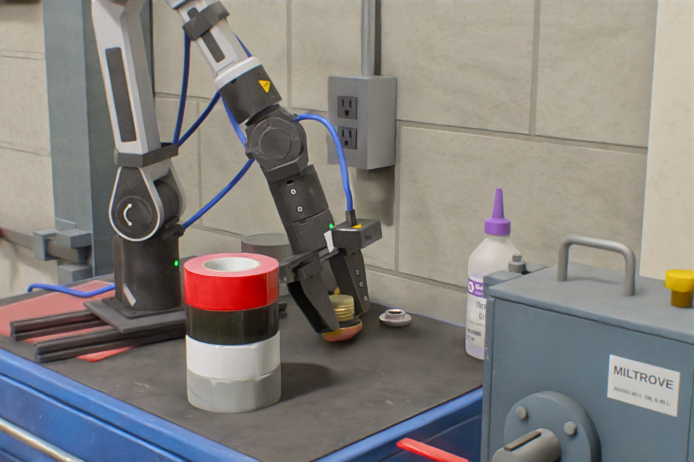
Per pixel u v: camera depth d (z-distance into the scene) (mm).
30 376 1173
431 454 796
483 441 810
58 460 1080
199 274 1028
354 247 1185
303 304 1220
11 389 1207
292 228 1218
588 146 1209
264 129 1196
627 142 1175
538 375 767
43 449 1097
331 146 1404
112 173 1690
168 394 1098
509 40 1257
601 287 786
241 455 963
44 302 1409
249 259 1085
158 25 1697
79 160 1673
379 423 1028
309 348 1239
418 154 1378
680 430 697
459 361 1199
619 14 1157
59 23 1668
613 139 1186
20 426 1207
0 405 1231
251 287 1028
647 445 715
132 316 1253
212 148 1655
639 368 710
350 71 1435
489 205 1315
